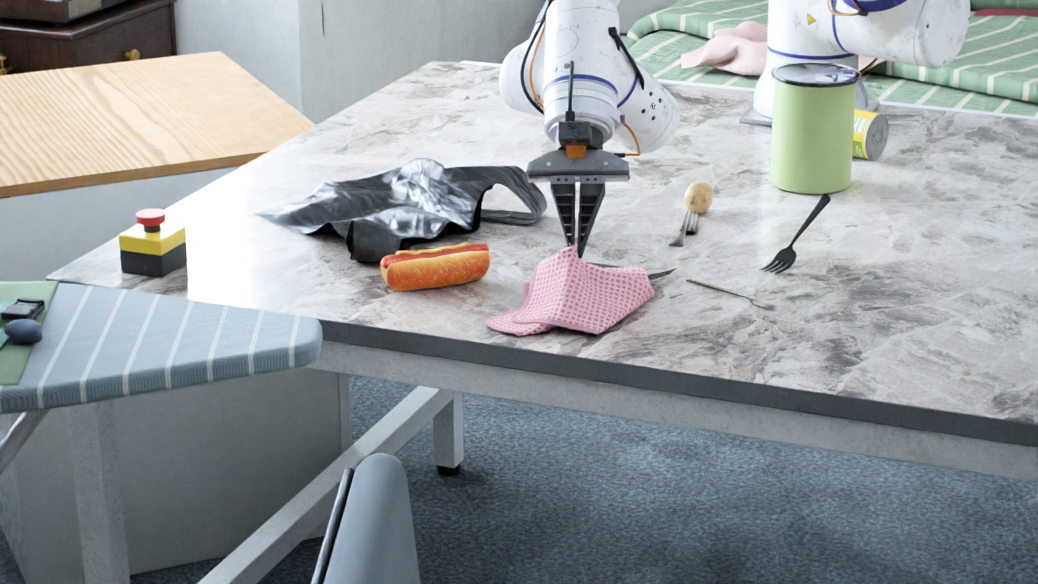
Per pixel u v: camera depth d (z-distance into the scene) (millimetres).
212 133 3592
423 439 4207
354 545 1731
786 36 3333
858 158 3188
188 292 2617
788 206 2954
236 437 3639
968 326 2496
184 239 2709
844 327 2494
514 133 3326
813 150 2978
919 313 2539
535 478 4029
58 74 4011
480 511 3891
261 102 3791
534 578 3635
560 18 2643
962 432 2252
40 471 3497
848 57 3344
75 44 4670
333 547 1779
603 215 2916
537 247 2783
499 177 2862
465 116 3427
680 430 4247
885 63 4634
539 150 3232
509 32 6253
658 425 4272
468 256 2627
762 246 2785
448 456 4023
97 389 2234
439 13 5741
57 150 3497
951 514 3868
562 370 2420
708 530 3812
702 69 4718
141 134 3589
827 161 2985
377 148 3245
